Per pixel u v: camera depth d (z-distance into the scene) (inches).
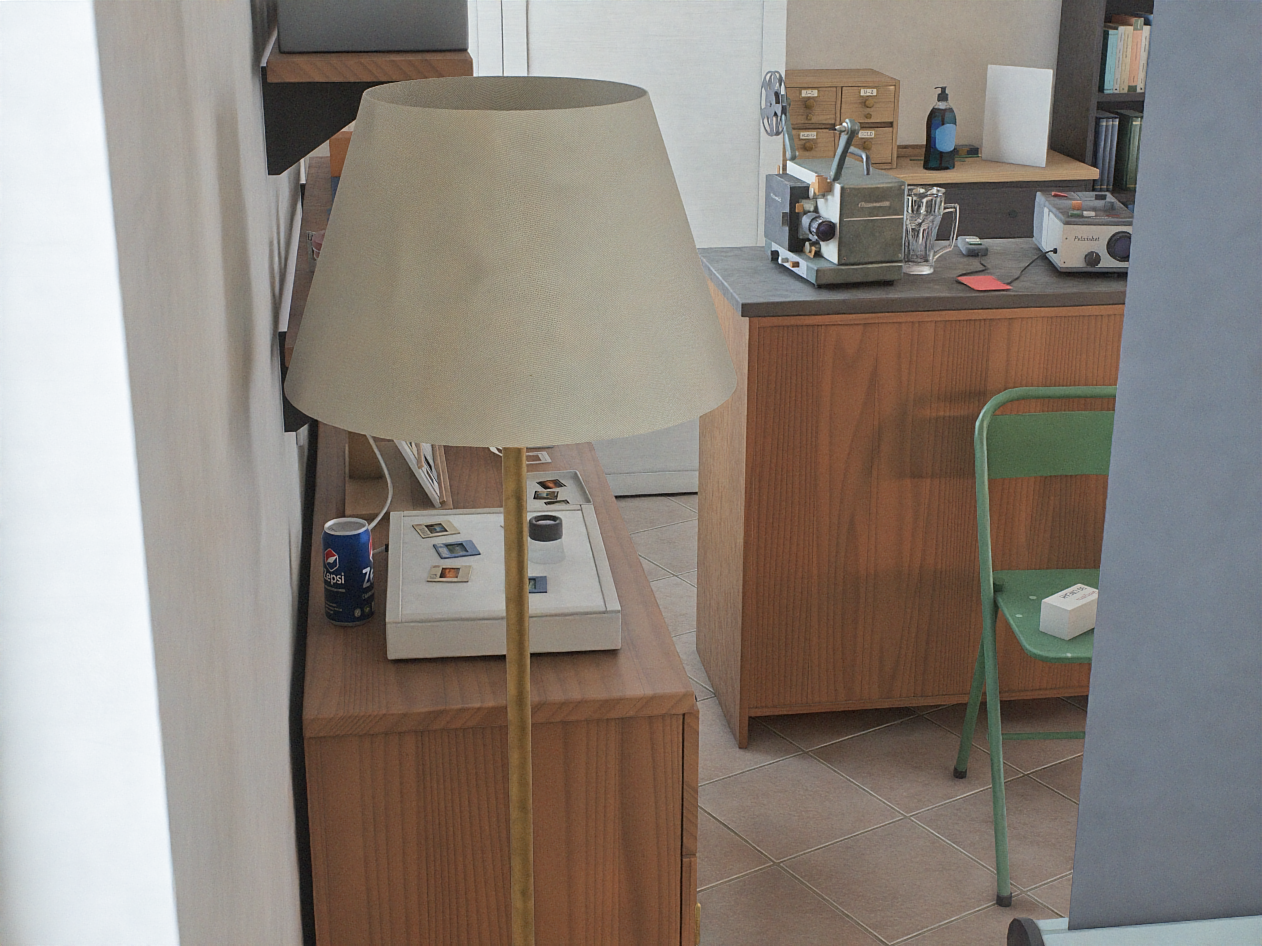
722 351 61.36
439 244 55.90
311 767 78.13
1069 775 138.98
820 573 139.17
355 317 57.41
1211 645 60.83
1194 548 59.54
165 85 40.04
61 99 30.24
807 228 135.69
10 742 33.77
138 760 34.27
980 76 213.73
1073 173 200.62
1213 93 54.62
